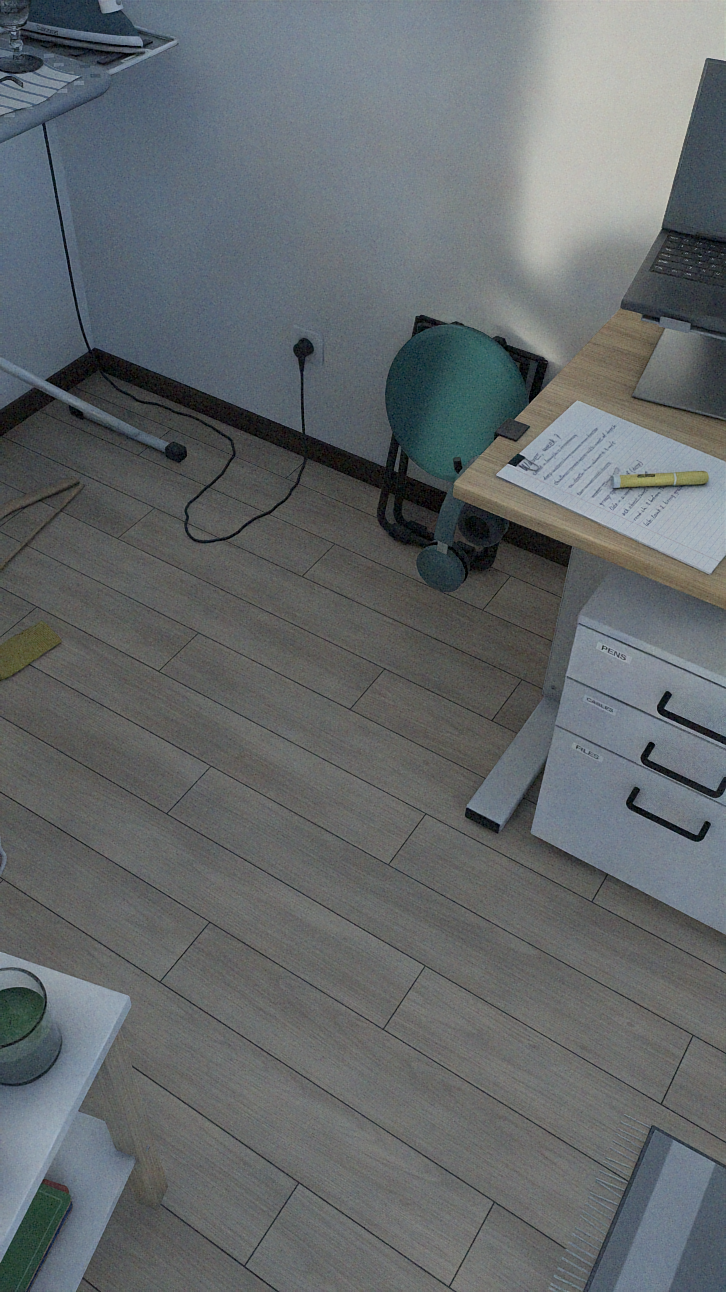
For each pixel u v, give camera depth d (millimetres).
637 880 1814
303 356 2436
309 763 2059
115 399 2817
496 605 2349
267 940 1815
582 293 2020
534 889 1890
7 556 2399
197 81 2194
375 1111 1634
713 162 1553
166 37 2123
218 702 2153
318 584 2380
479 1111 1637
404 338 2304
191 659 2226
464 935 1829
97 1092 1266
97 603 2326
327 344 2429
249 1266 1492
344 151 2109
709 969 1798
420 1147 1601
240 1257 1499
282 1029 1714
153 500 2554
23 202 2480
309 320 2415
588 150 1853
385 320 2302
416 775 2046
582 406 1558
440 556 1635
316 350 2442
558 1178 1576
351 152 2102
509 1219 1538
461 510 1581
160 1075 1662
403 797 2012
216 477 2605
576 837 1832
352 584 2382
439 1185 1566
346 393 2488
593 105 1803
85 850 1922
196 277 2521
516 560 2445
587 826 1798
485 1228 1530
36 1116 1078
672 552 1356
